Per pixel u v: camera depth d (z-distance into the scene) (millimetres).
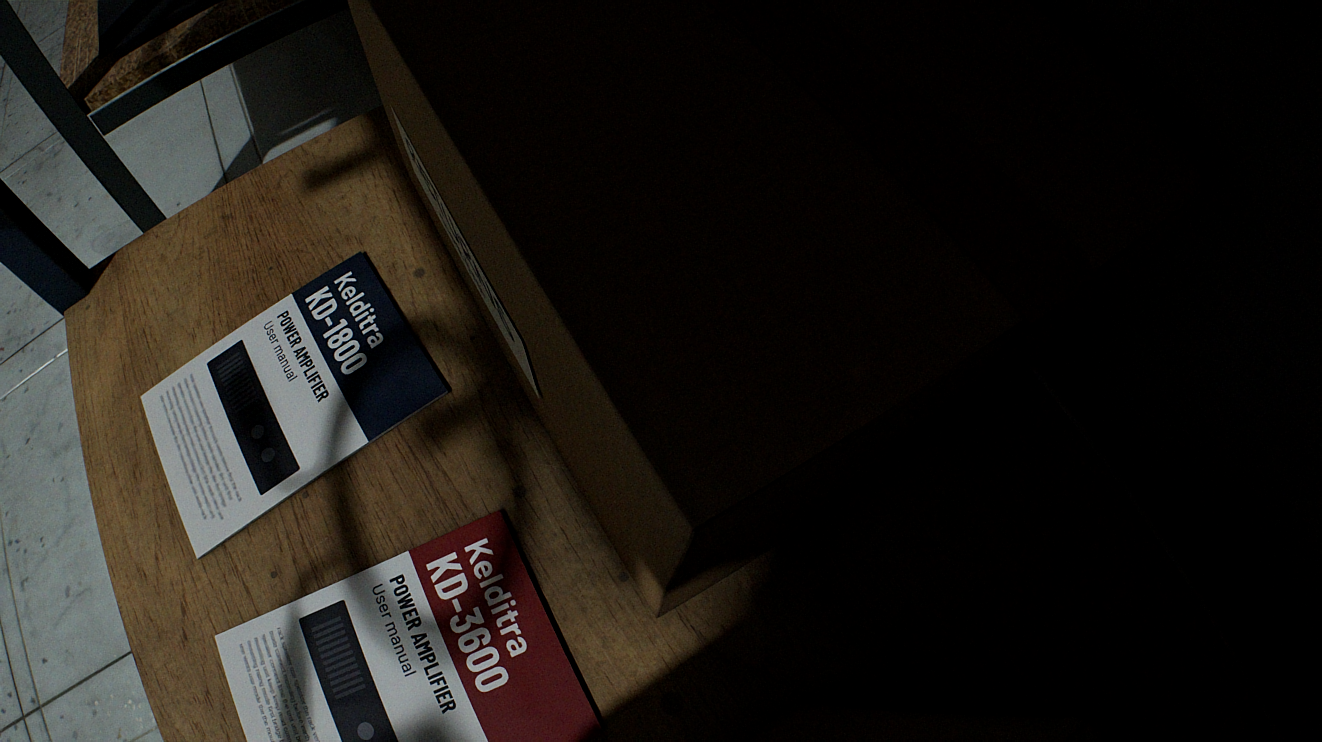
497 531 414
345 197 530
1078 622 401
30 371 677
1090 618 402
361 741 355
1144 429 450
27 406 656
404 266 501
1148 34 298
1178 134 316
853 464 256
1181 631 396
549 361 260
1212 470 400
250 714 355
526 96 238
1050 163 237
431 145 284
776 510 238
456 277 498
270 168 545
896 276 208
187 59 547
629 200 217
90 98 503
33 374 677
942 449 453
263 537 409
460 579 400
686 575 271
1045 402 471
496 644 385
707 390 188
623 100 239
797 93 245
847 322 200
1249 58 249
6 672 519
